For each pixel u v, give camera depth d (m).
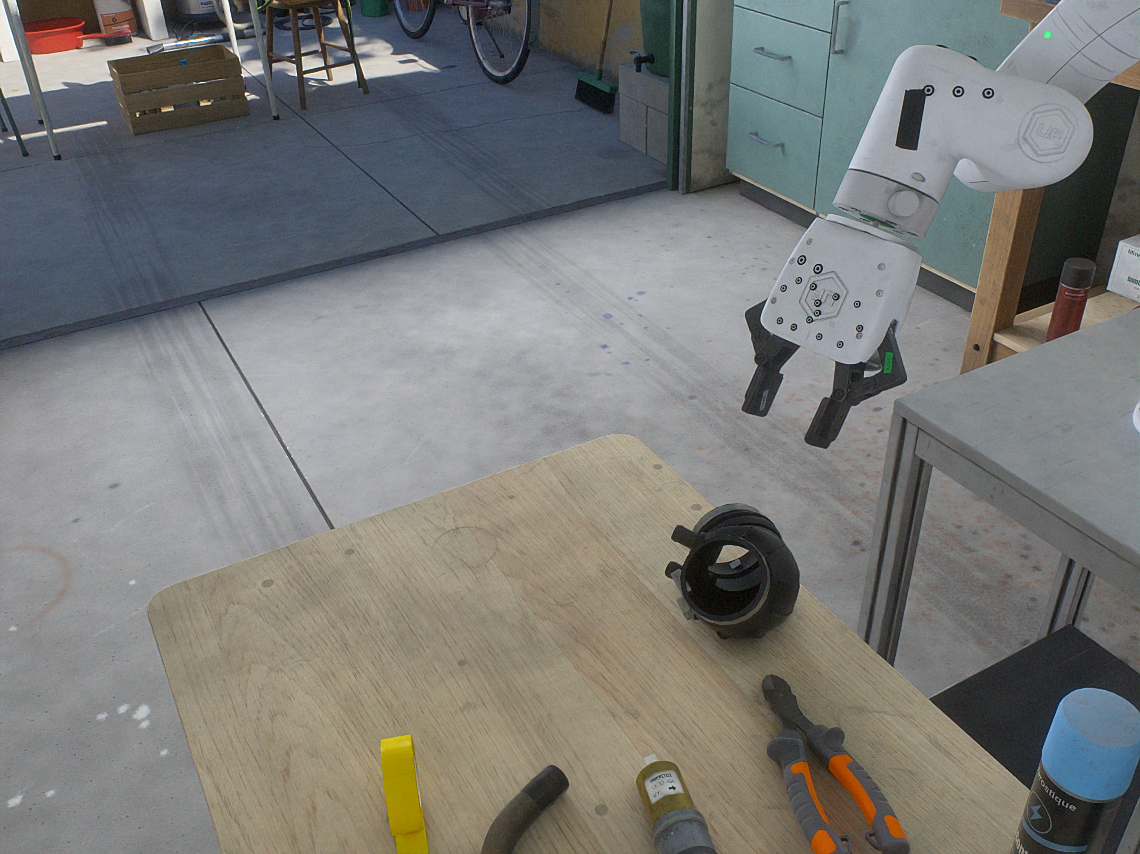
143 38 5.953
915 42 2.708
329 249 3.412
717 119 3.620
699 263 3.227
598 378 2.679
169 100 4.474
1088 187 2.756
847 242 0.814
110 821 1.626
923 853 0.756
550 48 5.353
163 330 2.981
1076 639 1.534
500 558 1.041
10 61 5.612
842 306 0.811
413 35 5.674
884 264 0.794
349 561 1.045
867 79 2.894
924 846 0.761
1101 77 0.852
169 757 1.725
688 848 0.721
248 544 2.175
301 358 2.819
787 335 0.838
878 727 0.851
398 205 3.710
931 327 2.841
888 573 1.309
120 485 2.364
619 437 1.211
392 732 0.864
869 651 0.921
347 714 0.882
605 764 0.830
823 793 0.801
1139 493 1.045
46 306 3.135
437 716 0.877
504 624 0.964
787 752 0.809
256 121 4.584
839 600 1.977
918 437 1.190
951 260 2.819
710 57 3.486
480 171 3.967
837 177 3.116
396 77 5.094
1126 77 2.015
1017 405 1.184
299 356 2.828
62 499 2.327
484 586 1.008
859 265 0.805
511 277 3.191
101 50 5.752
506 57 5.334
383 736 0.861
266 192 3.861
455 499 1.124
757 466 2.340
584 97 4.587
